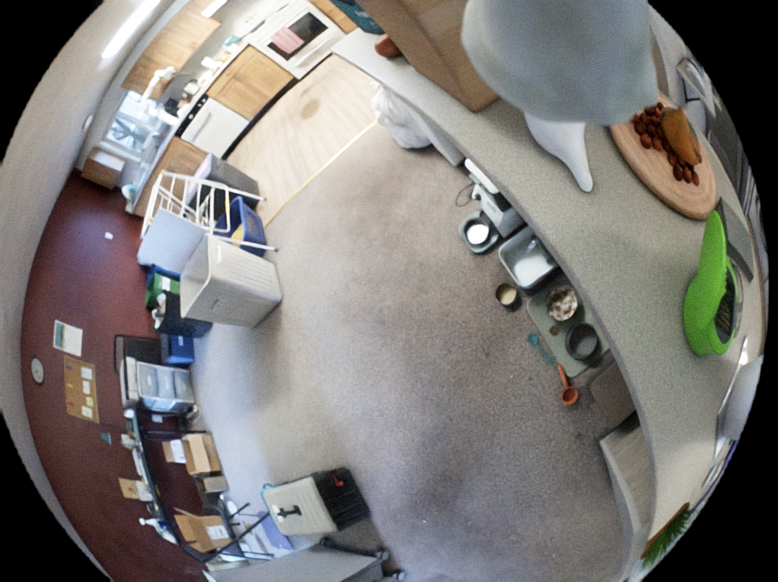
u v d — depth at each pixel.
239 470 1.794
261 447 1.706
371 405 1.359
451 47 0.246
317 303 1.703
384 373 1.367
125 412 1.536
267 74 2.532
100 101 1.639
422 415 1.214
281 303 1.883
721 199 0.084
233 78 2.378
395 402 1.299
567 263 0.250
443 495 1.050
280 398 1.699
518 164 0.298
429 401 1.215
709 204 0.116
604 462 0.715
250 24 2.167
